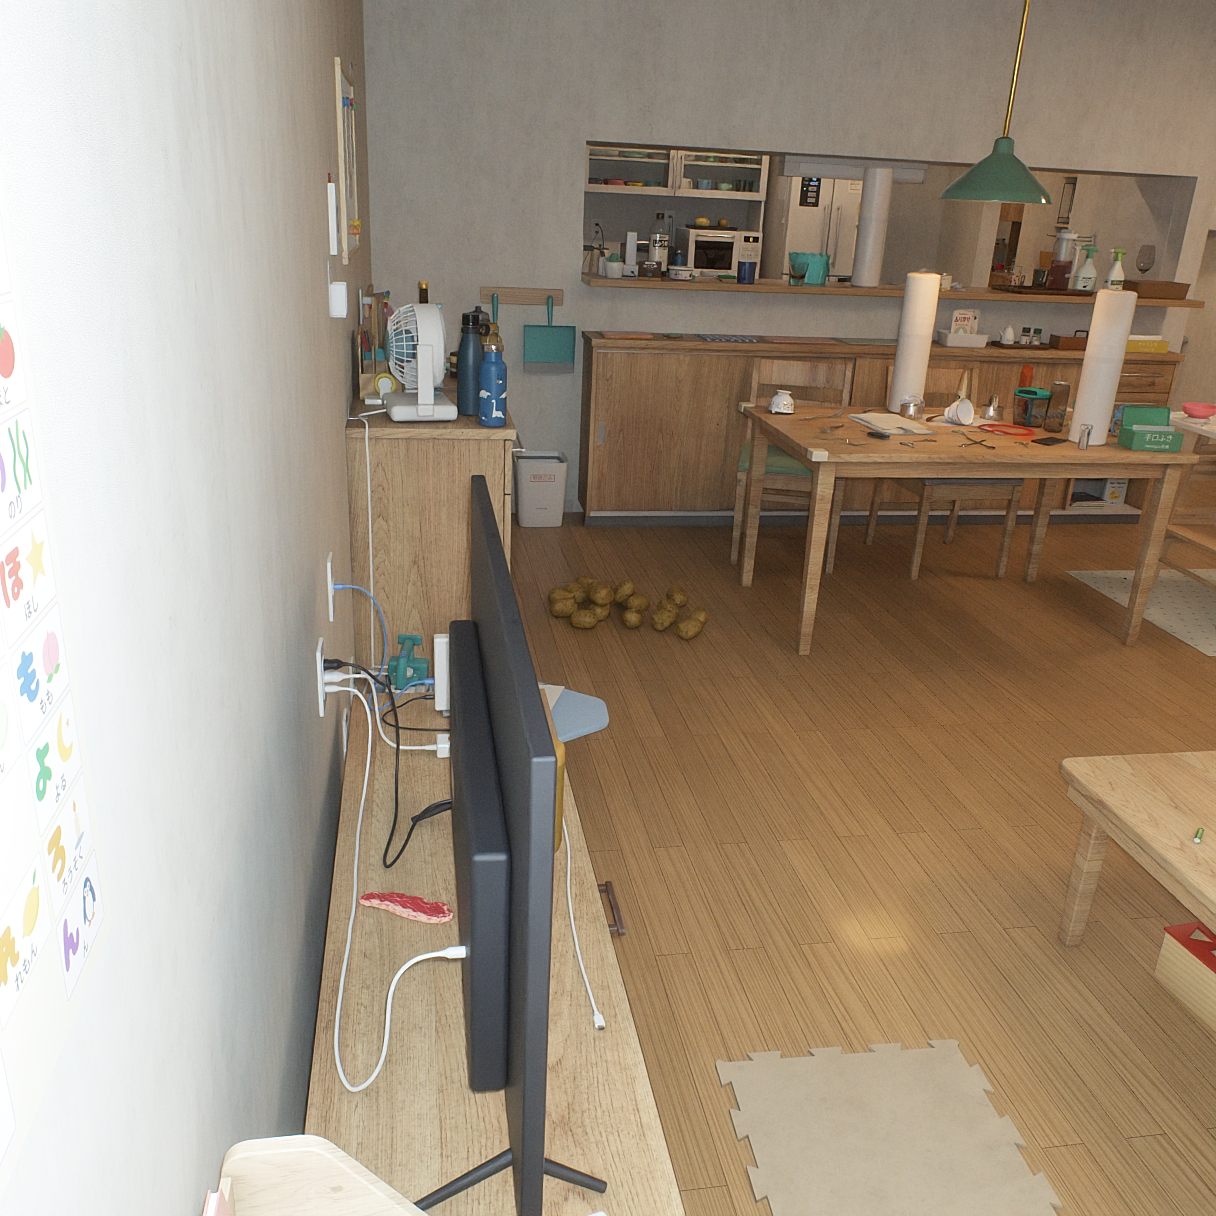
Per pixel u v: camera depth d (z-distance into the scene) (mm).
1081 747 3075
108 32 613
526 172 4518
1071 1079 1889
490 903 1059
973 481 4268
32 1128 463
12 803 442
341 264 2612
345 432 2630
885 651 3672
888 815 2681
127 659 628
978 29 4622
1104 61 4762
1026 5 3304
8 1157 431
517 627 1098
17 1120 441
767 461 4342
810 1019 1997
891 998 2061
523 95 4409
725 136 4602
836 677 3450
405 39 4263
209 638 875
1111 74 4788
